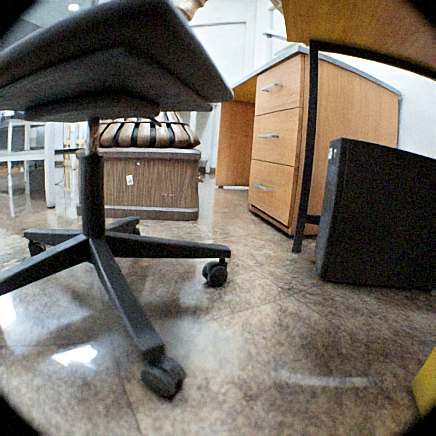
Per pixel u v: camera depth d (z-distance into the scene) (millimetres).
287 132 916
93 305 449
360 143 522
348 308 501
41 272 367
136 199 1044
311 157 743
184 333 413
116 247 485
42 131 3577
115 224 584
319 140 881
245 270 677
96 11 150
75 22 155
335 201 570
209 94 467
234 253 785
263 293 566
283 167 958
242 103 1920
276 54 1767
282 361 355
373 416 218
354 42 577
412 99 888
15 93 236
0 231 720
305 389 293
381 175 524
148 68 241
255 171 1221
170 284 575
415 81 839
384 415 213
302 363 348
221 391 293
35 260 362
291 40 680
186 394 282
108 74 241
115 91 318
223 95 505
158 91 352
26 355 267
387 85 900
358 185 546
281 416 248
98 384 267
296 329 438
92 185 431
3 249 591
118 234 496
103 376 284
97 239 450
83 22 155
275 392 291
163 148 1019
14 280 318
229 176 2058
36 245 563
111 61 199
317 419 236
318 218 784
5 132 2932
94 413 216
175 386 294
